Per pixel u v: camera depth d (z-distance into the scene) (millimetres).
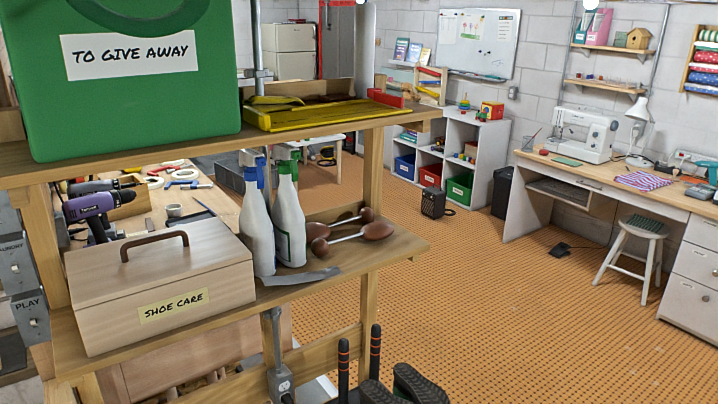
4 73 748
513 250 3290
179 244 854
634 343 2361
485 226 3648
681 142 2779
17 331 1503
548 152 2980
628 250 3217
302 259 982
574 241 3430
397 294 2765
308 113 879
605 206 3295
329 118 843
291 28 5698
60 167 591
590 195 2876
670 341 2372
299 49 5860
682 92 2636
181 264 789
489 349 2321
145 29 511
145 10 614
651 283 2898
